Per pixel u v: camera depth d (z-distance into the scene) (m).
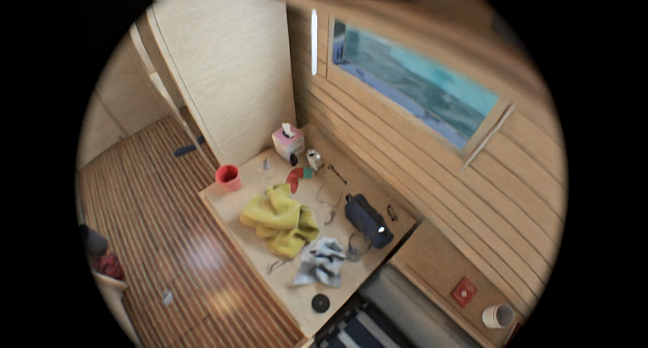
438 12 0.237
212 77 0.711
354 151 1.062
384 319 0.951
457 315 0.681
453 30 0.167
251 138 1.033
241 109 0.887
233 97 0.823
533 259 0.548
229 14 0.610
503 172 0.525
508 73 0.153
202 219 1.797
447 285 0.743
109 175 2.024
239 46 0.706
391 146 0.834
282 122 1.115
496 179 0.551
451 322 0.700
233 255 1.642
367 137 0.924
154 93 2.268
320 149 1.165
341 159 1.130
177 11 0.502
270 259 0.846
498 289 0.729
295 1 0.268
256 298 1.481
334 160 1.126
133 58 1.867
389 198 1.008
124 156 2.167
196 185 1.981
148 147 2.239
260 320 1.403
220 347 1.296
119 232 1.694
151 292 1.454
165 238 1.691
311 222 0.847
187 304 1.431
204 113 0.777
